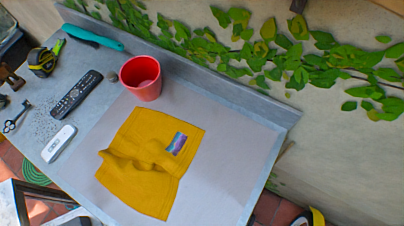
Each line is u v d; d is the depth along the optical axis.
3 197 0.550
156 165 0.534
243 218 0.486
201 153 0.551
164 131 0.575
